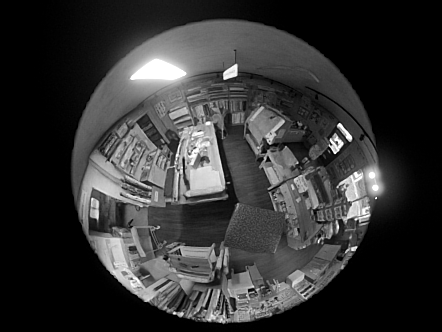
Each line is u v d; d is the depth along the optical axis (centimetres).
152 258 71.0
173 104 191.2
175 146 313.5
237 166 236.0
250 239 82.8
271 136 136.2
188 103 218.8
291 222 96.8
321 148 108.1
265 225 90.7
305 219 72.9
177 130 317.1
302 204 87.5
